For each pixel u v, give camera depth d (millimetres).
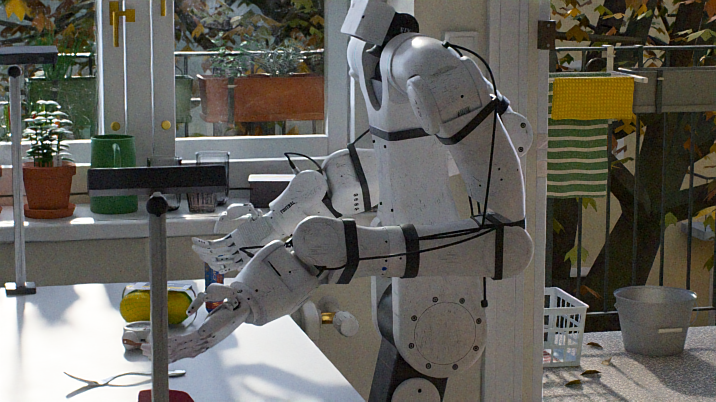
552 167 6067
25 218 3811
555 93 5882
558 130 6048
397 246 2638
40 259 3773
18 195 3413
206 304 3262
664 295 6394
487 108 2610
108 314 3241
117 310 3276
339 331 3740
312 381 2761
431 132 2620
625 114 5957
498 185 2645
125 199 3872
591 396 5648
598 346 6318
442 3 3898
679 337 6194
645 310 6143
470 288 2838
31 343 3011
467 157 2635
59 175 3791
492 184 2644
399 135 2794
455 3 3905
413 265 2647
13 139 3389
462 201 3980
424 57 2625
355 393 2689
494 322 4016
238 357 2915
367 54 2902
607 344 6365
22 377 2780
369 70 2907
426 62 2617
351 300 3953
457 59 2625
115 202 3864
